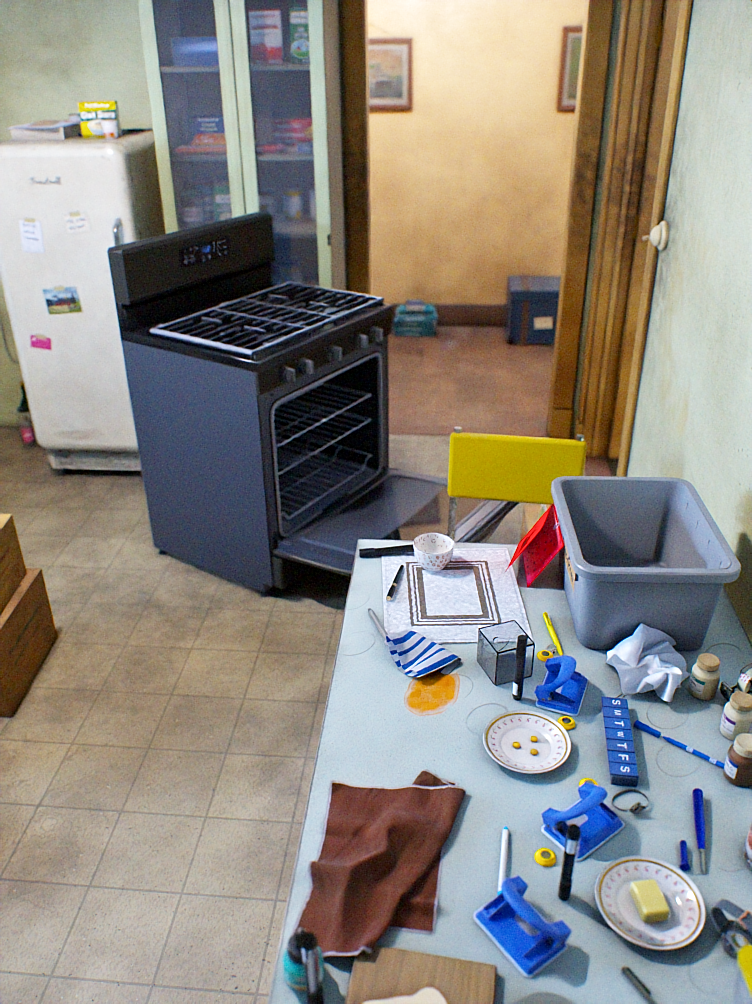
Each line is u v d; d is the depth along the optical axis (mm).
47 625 2830
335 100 3452
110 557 3358
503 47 5124
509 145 5388
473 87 5245
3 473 4028
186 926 1950
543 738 1423
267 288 3394
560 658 1544
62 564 3317
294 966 1039
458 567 1886
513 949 1085
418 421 4499
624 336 3767
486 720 1469
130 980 1836
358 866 1178
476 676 1571
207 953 1891
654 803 1304
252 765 2385
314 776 1363
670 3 3134
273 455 2837
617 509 1849
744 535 1836
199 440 2935
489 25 5074
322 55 3129
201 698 2632
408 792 1322
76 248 3377
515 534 3470
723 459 1991
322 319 3057
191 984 1828
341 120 3657
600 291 3715
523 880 1148
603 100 3514
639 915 1131
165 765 2389
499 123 5331
